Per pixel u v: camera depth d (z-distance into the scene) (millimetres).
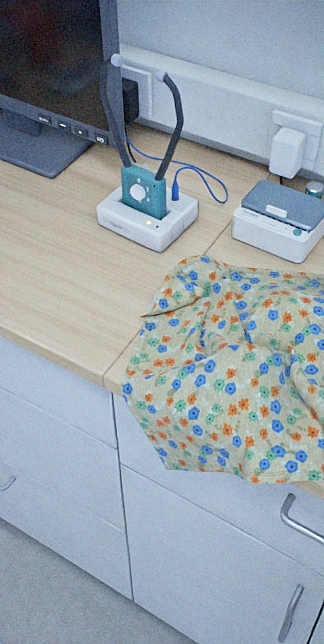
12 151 1223
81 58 1048
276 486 878
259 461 815
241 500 953
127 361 922
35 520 1517
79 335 955
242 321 960
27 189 1173
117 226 1074
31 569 1669
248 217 1038
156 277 1026
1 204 1148
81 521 1361
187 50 1139
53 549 1584
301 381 837
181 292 973
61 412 1085
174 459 935
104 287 1015
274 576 1050
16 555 1693
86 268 1043
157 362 918
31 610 1607
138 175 1027
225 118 1131
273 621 1162
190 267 996
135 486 1115
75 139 1243
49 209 1137
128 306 989
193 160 1217
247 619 1219
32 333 959
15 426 1226
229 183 1171
